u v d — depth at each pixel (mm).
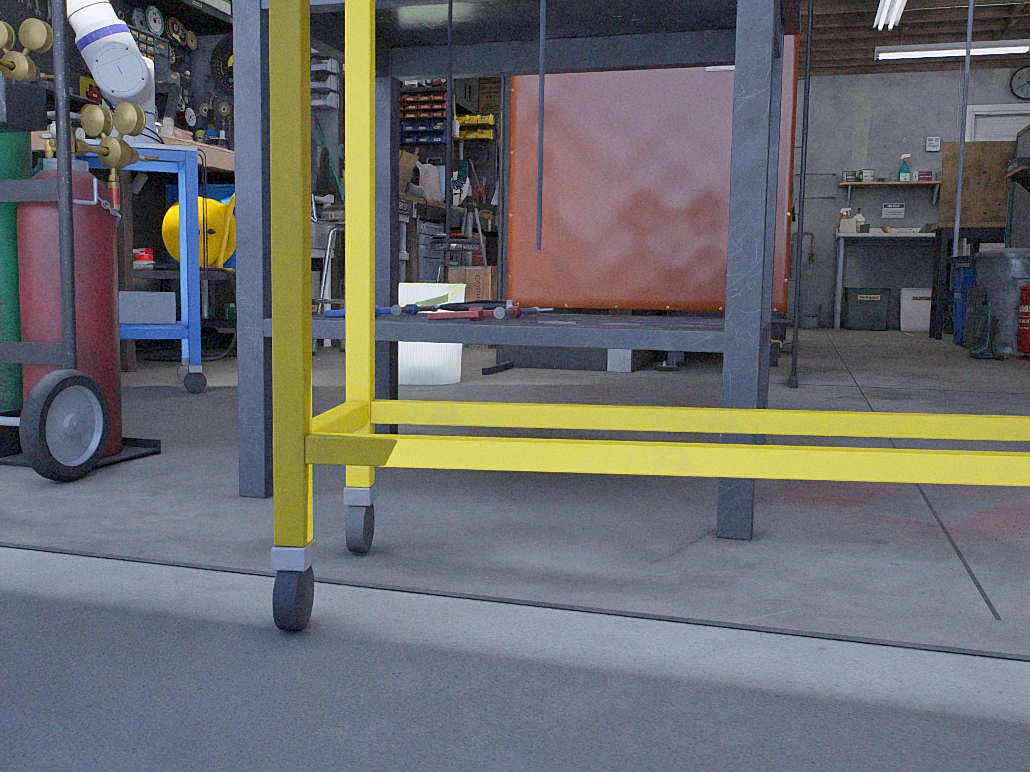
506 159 4243
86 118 1994
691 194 3824
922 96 9258
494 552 1317
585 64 1916
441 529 1436
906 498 1707
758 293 1363
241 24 1548
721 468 947
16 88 1654
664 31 1863
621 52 1894
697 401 3129
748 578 1218
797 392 3457
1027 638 1022
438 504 1600
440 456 967
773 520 1527
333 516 1505
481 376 3865
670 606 1106
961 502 1682
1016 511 1619
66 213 1746
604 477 1850
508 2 1689
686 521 1511
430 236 6863
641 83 3829
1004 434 1213
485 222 8002
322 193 4944
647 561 1286
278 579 982
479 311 1618
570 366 4251
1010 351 5704
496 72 1970
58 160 1736
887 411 2949
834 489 1774
